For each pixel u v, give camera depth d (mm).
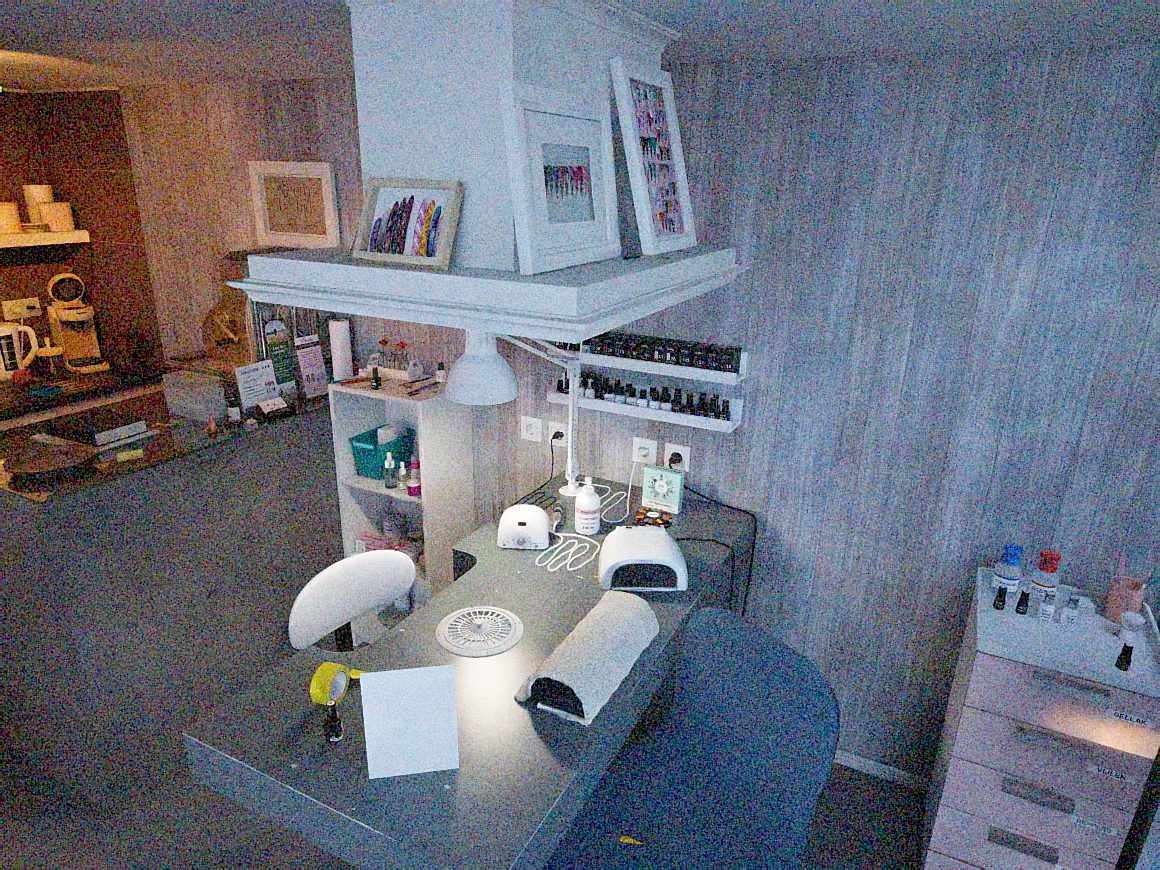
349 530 2773
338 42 1808
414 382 2605
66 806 2170
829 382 2071
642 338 2218
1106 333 1748
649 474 2261
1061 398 1828
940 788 1842
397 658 1559
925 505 2051
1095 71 1618
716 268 1636
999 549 1997
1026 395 1861
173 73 2524
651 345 2181
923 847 1982
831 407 2089
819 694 1374
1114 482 1829
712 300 2153
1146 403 1752
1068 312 1769
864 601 2212
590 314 1100
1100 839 1651
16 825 2104
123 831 2094
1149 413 1755
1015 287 1803
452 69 1165
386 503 2937
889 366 1987
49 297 3498
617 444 2439
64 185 3350
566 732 1365
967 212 1803
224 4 1408
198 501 2202
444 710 1231
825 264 1985
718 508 2299
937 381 1944
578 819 1519
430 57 1176
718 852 1446
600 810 1542
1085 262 1726
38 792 2216
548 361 2466
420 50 1181
